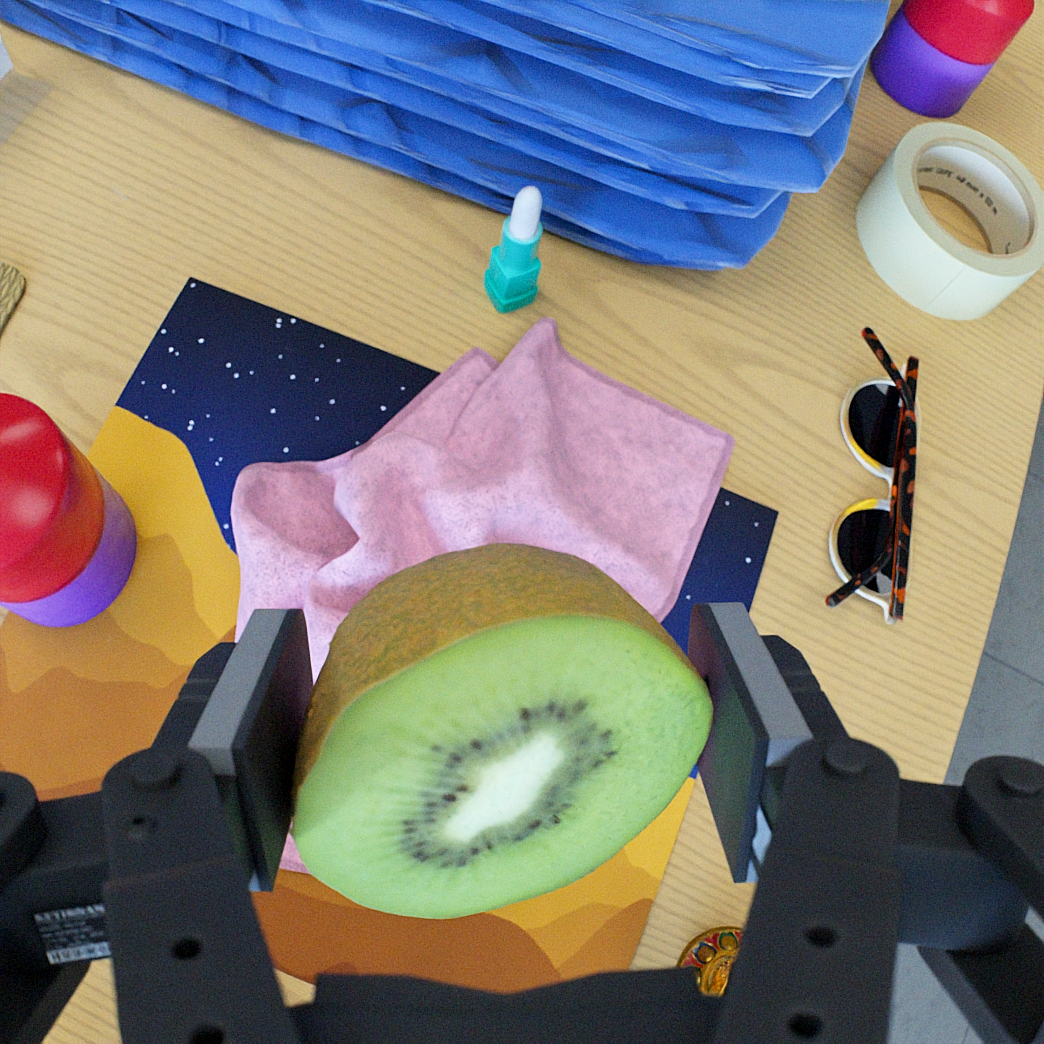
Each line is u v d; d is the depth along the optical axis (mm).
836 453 446
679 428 435
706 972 353
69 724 357
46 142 440
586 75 370
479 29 349
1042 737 1181
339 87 430
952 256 435
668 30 324
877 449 447
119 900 67
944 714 414
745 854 106
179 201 439
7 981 84
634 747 119
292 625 124
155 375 407
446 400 420
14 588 304
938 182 499
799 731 101
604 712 113
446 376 423
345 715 103
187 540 387
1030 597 1242
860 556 427
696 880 377
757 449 440
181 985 59
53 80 453
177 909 66
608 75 350
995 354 480
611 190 429
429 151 428
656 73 349
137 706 363
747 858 106
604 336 447
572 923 362
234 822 97
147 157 444
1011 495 454
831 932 65
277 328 421
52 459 294
